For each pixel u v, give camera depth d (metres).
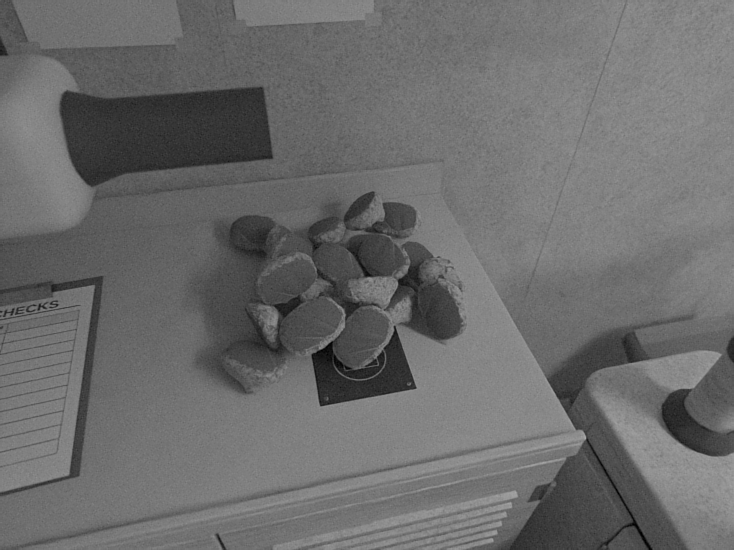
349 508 0.549
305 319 0.607
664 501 0.617
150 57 0.679
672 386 0.739
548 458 0.572
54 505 0.508
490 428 0.576
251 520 0.512
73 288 0.727
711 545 0.581
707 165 1.053
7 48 0.636
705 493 0.624
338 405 0.595
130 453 0.549
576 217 1.075
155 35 0.660
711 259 1.291
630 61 0.843
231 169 0.820
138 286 0.736
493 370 0.635
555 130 0.907
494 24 0.750
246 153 0.452
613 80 0.861
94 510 0.505
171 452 0.550
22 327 0.671
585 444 0.767
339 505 0.535
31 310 0.693
